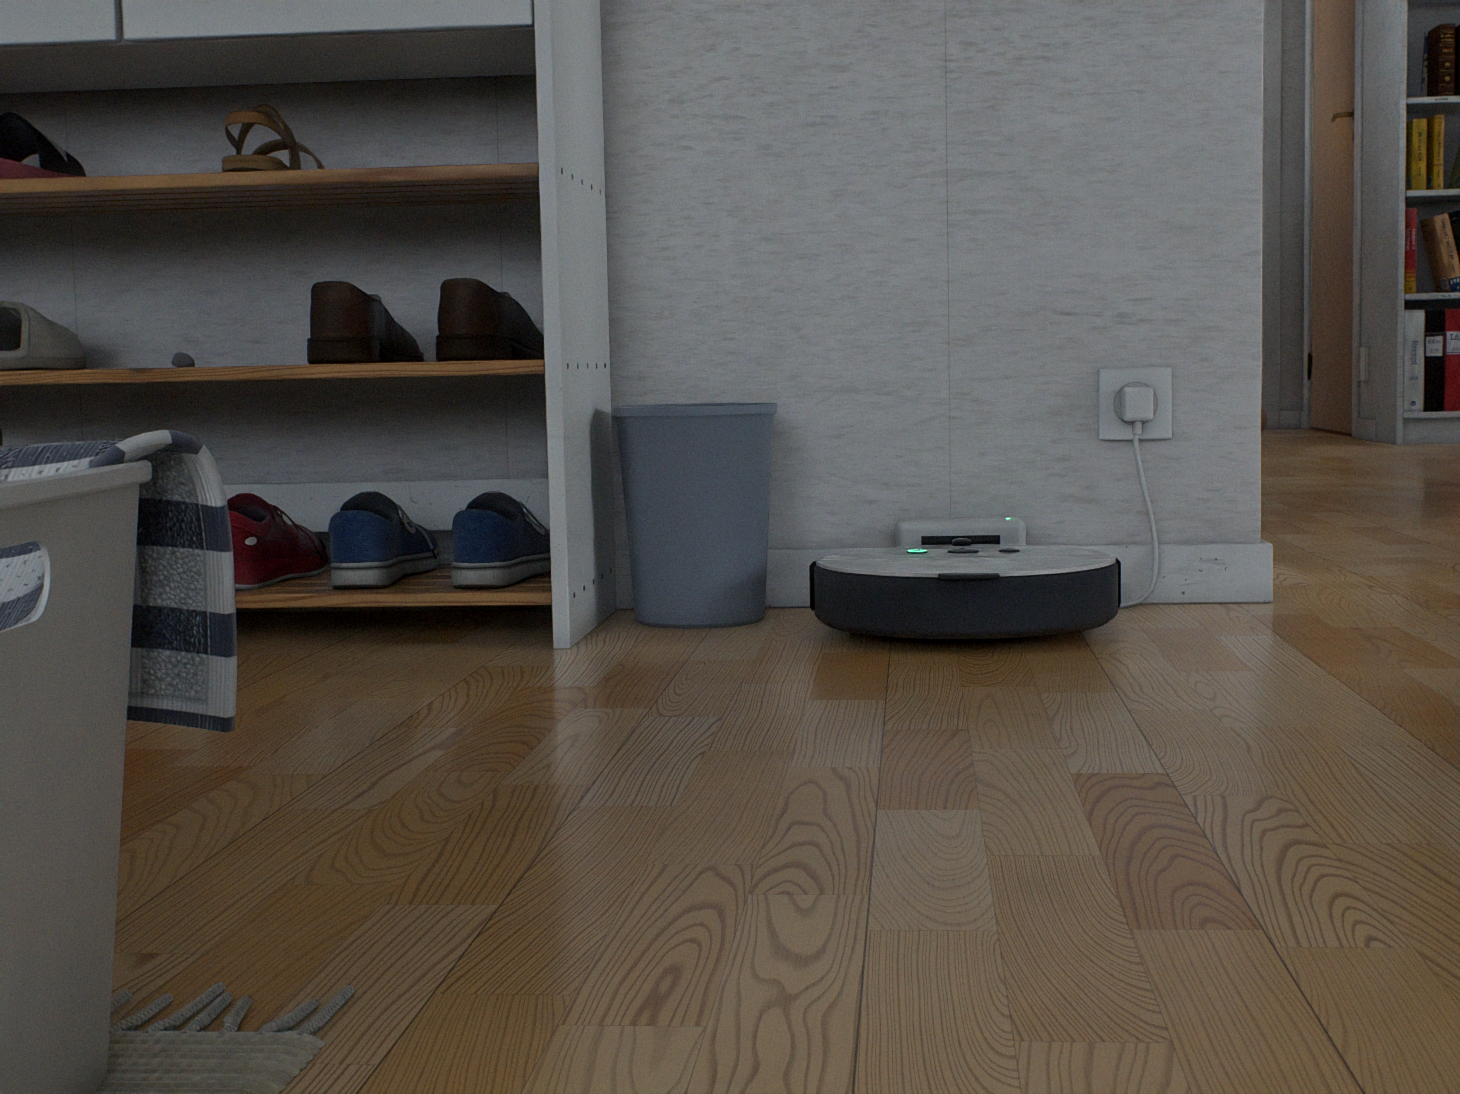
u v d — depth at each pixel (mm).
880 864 1146
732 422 2165
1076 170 2294
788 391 2350
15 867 683
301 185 2057
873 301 2330
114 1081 802
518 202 2322
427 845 1216
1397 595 2356
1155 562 2308
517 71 2297
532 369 2040
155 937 1029
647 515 2192
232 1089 787
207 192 2120
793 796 1331
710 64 2321
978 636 1958
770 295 2341
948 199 2311
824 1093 788
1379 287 6347
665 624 2202
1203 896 1063
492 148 2355
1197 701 1663
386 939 1016
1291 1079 792
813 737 1540
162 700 853
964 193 2308
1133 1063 814
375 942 1011
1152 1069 807
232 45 2074
